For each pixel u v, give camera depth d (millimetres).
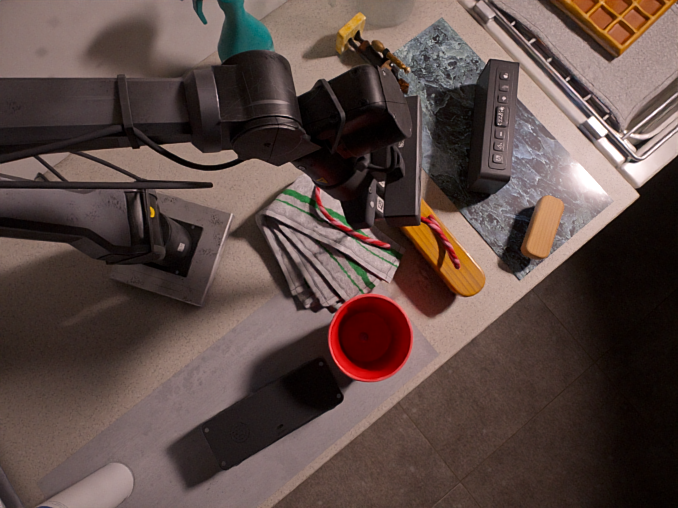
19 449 616
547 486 1443
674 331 1522
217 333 641
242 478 608
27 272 656
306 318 643
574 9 686
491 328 1527
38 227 400
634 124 891
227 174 680
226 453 573
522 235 660
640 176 676
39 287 653
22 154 246
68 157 685
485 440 1467
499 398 1489
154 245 504
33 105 259
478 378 1500
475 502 1436
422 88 699
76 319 645
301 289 635
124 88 276
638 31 679
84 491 509
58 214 417
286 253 640
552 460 1456
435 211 669
